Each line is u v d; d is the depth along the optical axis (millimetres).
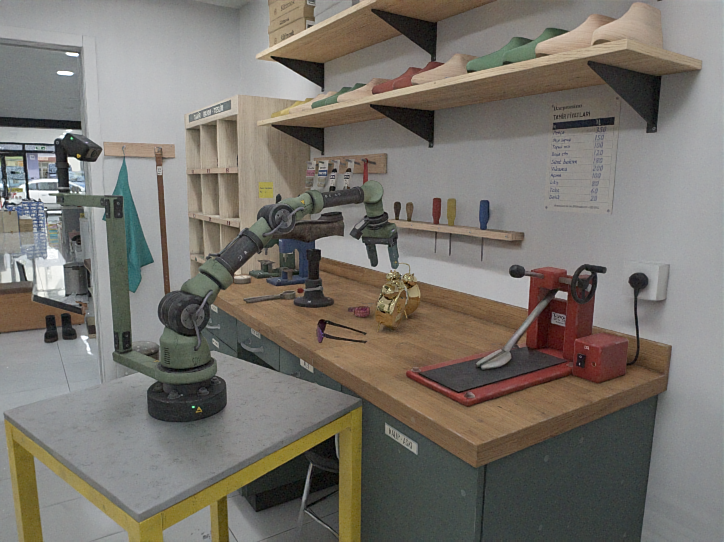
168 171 3227
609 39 1036
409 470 1130
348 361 1323
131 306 3221
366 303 1953
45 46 2828
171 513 843
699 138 1163
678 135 1199
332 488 2331
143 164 3143
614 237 1351
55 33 2794
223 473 918
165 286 3249
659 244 1256
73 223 10280
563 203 1466
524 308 1601
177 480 885
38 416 1114
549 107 1482
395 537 1196
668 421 1270
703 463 1209
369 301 1986
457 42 1760
